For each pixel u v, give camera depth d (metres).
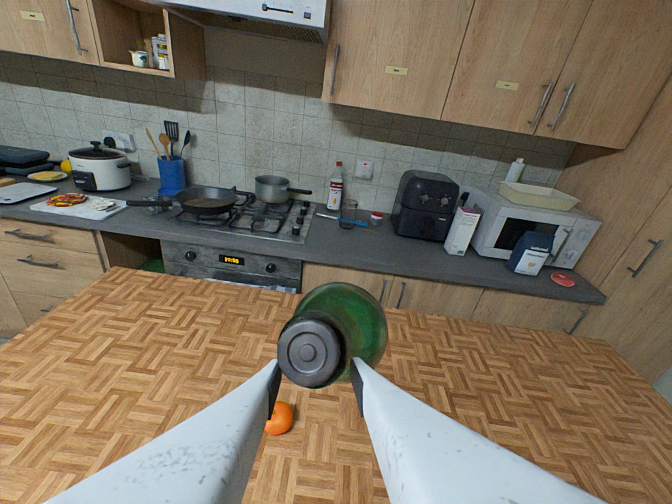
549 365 0.947
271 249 1.170
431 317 1.078
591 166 1.371
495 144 1.509
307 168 1.616
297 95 1.445
